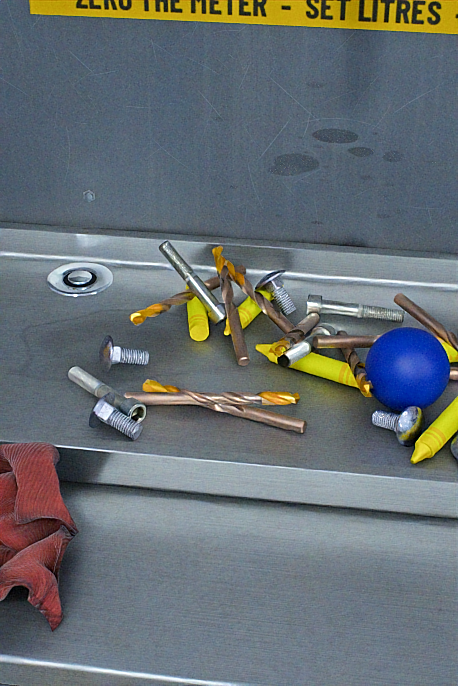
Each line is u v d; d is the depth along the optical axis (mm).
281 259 1052
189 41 972
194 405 896
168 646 704
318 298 993
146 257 1071
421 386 852
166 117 1012
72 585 746
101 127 1026
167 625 718
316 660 695
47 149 1046
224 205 1050
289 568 759
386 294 1033
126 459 807
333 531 788
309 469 789
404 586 745
